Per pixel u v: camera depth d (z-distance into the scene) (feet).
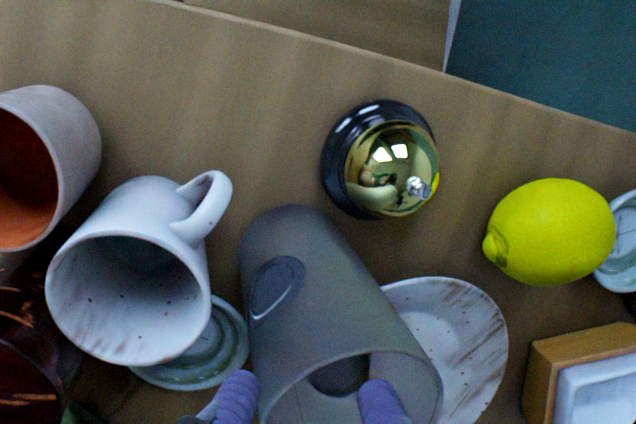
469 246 0.902
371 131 0.748
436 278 0.837
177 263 0.847
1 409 0.486
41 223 0.689
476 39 2.555
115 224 0.564
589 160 0.887
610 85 1.463
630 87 1.375
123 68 0.818
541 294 0.935
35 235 0.622
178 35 0.813
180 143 0.841
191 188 0.775
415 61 1.783
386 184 0.684
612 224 0.684
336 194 0.813
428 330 0.904
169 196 0.741
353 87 0.838
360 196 0.732
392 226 0.884
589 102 1.552
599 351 0.844
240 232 0.872
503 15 2.294
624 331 0.903
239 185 0.857
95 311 0.657
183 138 0.840
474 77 2.504
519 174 0.882
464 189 0.880
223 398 0.340
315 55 0.827
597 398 0.902
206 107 0.833
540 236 0.696
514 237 0.736
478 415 0.906
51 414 0.498
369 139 0.737
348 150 0.771
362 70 0.834
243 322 0.821
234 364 0.845
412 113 0.797
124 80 0.821
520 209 0.751
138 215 0.607
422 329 0.902
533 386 0.915
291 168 0.856
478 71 2.471
